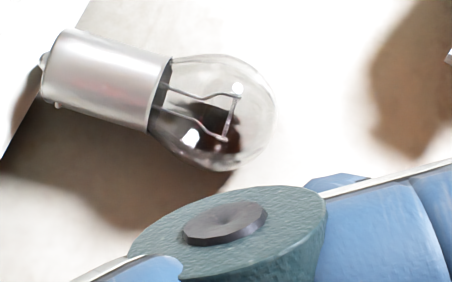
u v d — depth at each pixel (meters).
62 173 0.164
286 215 0.051
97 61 0.148
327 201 0.052
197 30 0.172
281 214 0.052
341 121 0.166
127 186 0.163
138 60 0.149
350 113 0.166
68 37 0.150
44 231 0.160
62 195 0.162
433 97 0.167
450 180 0.050
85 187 0.163
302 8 0.173
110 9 0.174
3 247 0.159
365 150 0.164
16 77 0.157
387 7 0.173
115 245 0.159
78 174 0.163
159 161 0.164
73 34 0.151
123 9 0.174
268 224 0.051
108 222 0.160
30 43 0.159
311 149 0.164
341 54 0.170
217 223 0.052
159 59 0.151
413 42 0.170
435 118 0.165
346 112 0.166
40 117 0.167
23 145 0.166
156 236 0.054
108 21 0.173
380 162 0.163
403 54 0.170
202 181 0.163
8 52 0.159
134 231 0.160
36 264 0.158
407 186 0.052
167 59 0.151
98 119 0.167
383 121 0.165
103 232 0.160
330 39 0.171
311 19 0.172
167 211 0.161
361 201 0.051
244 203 0.054
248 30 0.172
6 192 0.163
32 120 0.167
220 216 0.053
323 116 0.166
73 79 0.148
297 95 0.167
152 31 0.172
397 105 0.166
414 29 0.171
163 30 0.172
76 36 0.151
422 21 0.172
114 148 0.165
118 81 0.148
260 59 0.170
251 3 0.174
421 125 0.165
